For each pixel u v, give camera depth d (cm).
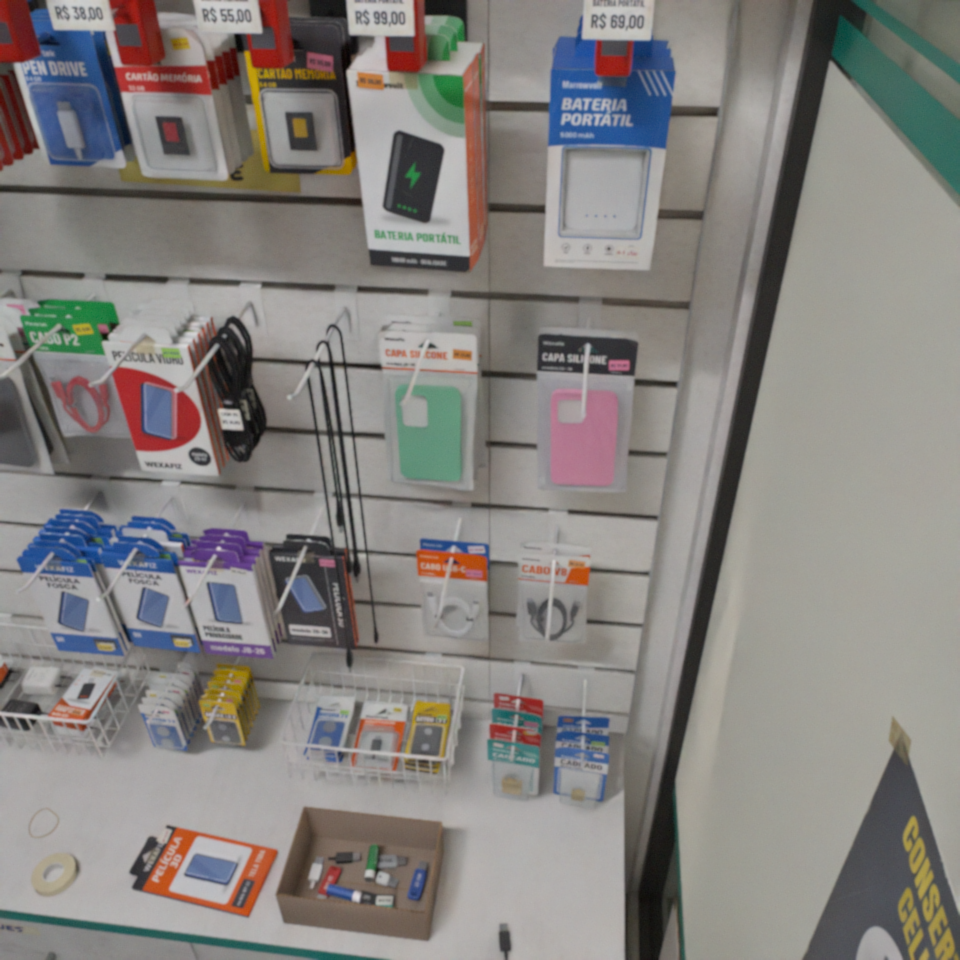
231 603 115.1
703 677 118.8
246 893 120.6
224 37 74.0
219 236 97.1
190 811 131.6
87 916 119.0
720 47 79.7
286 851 126.4
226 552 110.2
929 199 50.9
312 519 120.7
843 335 65.8
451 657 134.5
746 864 85.4
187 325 98.1
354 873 123.4
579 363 93.5
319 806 132.1
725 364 99.3
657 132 69.6
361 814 122.8
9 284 103.9
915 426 50.6
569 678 133.8
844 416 64.2
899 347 54.0
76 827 129.6
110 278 103.4
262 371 107.1
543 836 128.0
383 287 99.7
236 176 92.6
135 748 140.6
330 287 100.5
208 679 145.1
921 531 48.6
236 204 94.6
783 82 79.0
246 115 79.5
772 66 81.7
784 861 71.9
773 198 85.2
